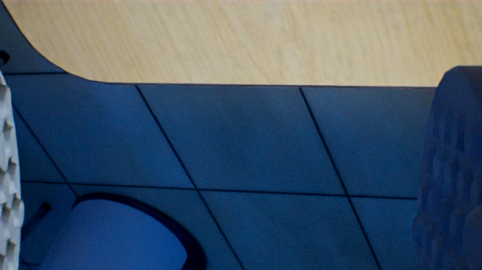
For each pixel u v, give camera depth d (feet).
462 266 0.266
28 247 7.585
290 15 1.313
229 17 1.356
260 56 1.392
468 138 0.259
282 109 5.357
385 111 5.089
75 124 6.142
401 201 5.587
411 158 5.287
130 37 1.458
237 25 1.362
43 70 5.845
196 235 6.609
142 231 6.447
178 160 6.044
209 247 6.665
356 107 5.142
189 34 1.409
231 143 5.735
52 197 6.899
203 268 6.839
